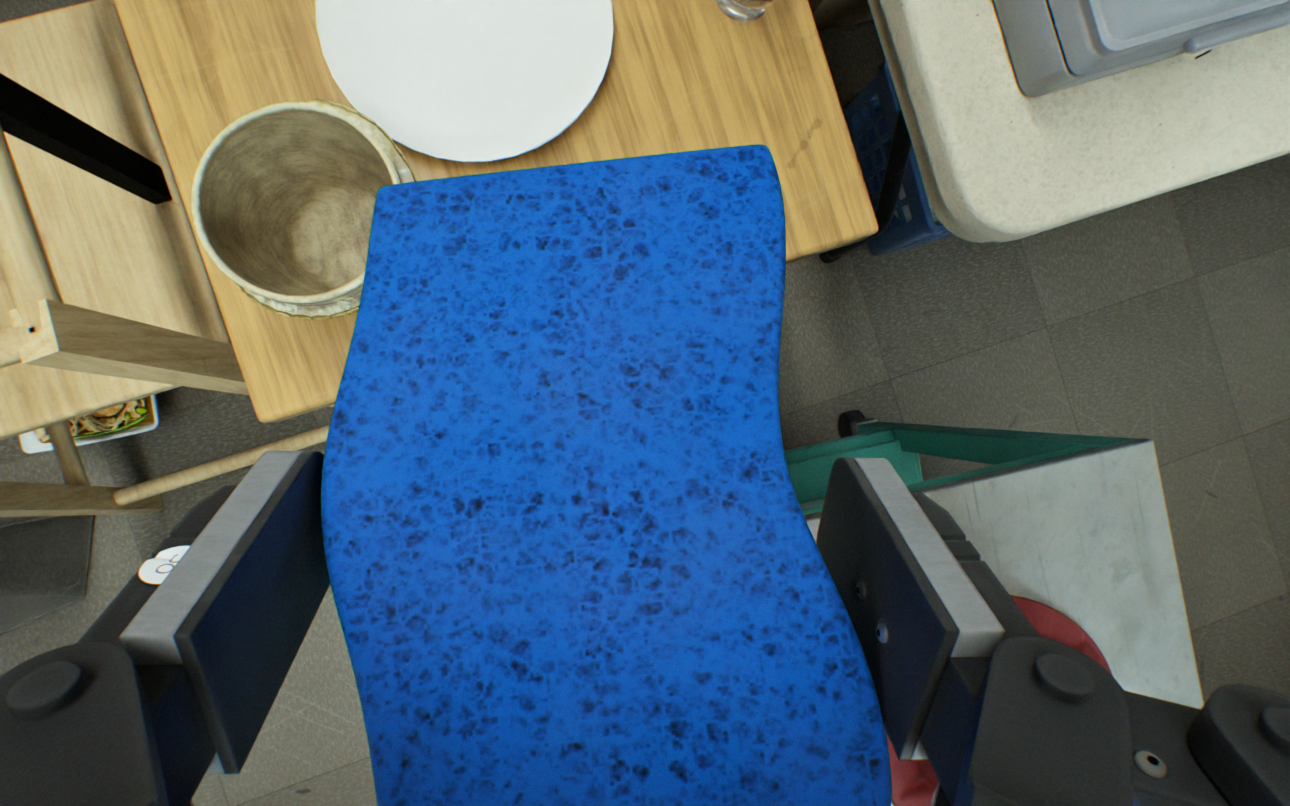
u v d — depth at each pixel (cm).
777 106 41.1
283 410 38.0
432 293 10.3
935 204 44.0
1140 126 41.6
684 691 8.8
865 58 117.1
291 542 9.1
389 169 31.0
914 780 53.7
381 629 9.1
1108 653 56.7
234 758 7.7
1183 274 123.6
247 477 9.1
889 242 109.7
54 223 57.0
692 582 9.2
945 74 40.2
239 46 37.8
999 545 55.7
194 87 37.5
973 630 7.3
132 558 104.0
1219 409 124.3
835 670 8.8
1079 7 34.6
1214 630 124.1
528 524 9.4
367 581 9.3
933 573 8.1
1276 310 125.7
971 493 55.4
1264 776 5.9
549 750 8.6
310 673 106.8
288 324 38.0
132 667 6.3
